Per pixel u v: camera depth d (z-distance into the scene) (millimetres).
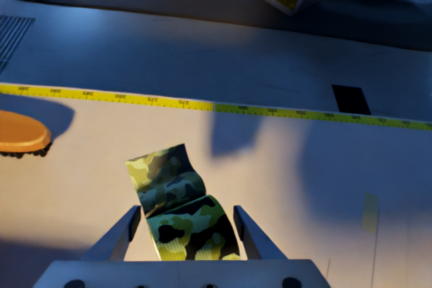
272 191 388
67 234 324
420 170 441
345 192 402
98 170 372
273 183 395
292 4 2262
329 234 365
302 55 2020
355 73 1989
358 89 1898
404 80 2028
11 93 420
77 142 390
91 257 127
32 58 1677
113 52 1789
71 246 317
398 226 383
